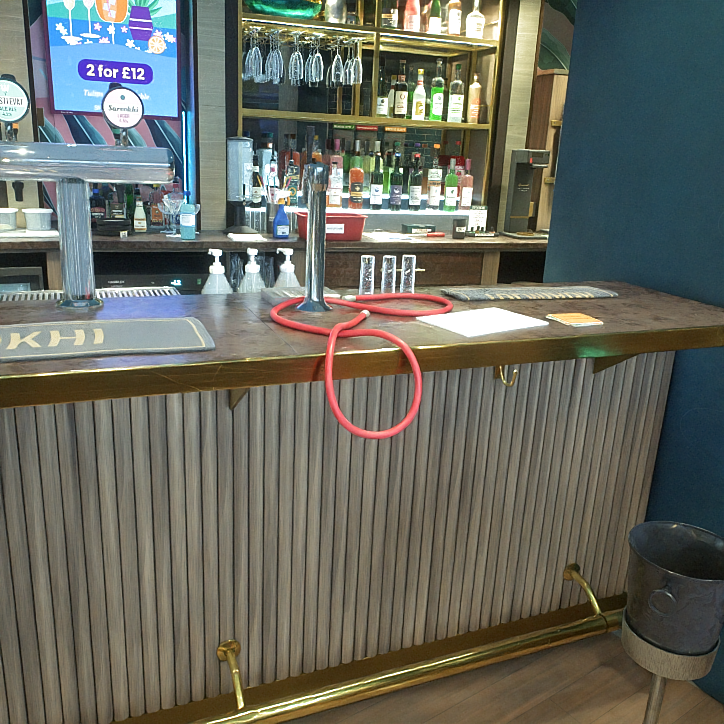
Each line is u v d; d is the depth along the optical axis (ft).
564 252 8.131
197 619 5.477
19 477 4.661
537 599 6.910
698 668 4.018
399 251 11.835
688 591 3.838
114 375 3.776
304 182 5.310
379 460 5.732
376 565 6.013
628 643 4.208
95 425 4.759
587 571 7.081
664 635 3.995
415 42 13.138
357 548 5.897
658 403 6.806
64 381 3.685
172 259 11.941
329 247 11.243
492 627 6.785
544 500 6.572
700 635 3.941
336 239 11.369
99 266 10.980
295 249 11.106
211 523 5.287
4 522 4.708
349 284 11.641
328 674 6.158
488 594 6.628
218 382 4.015
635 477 6.986
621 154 7.209
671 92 6.576
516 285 6.773
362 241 11.445
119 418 4.792
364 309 5.399
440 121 12.831
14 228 10.645
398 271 11.863
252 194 11.493
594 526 6.934
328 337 4.605
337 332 4.377
